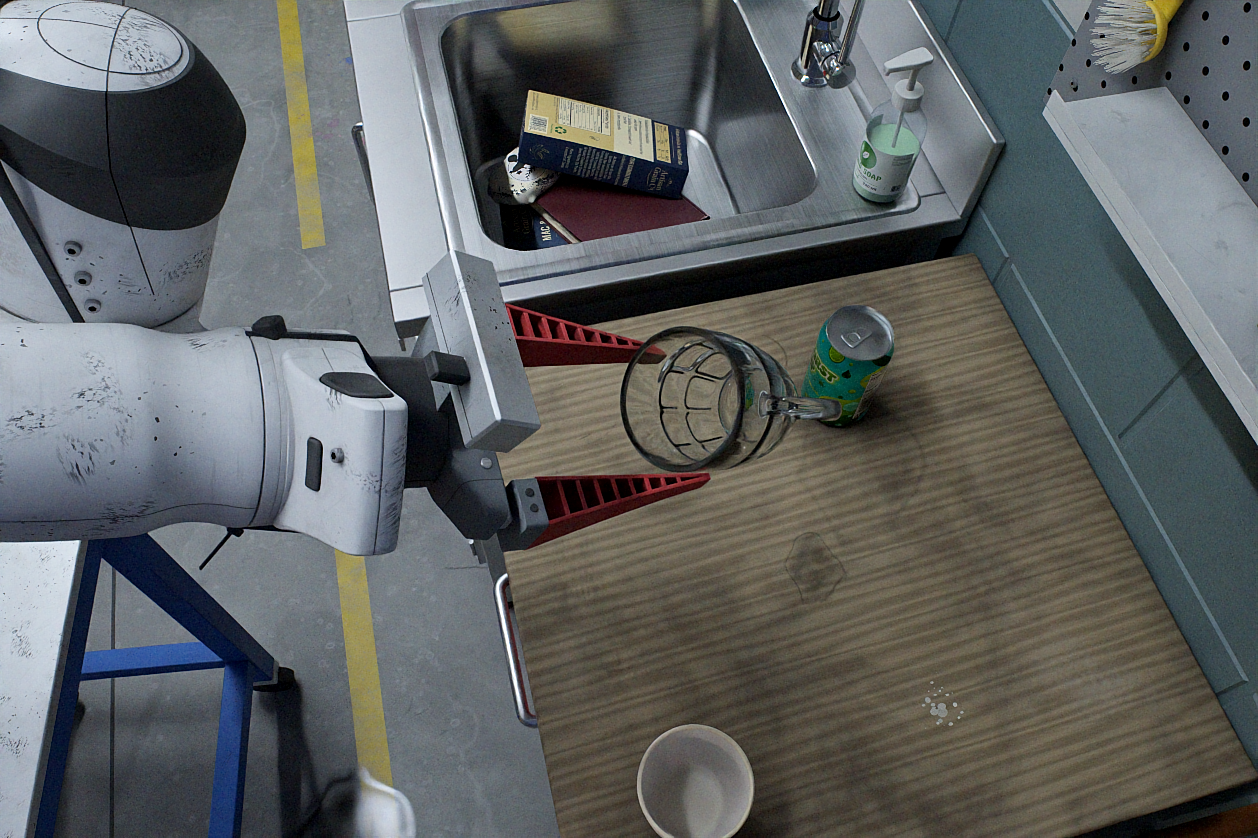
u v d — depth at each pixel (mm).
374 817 1530
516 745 1595
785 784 760
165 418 370
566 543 856
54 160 342
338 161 2239
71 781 1542
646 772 698
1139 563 865
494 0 1192
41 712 884
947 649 819
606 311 1032
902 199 1047
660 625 821
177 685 1625
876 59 1151
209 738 1583
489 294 435
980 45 963
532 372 946
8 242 372
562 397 932
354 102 2338
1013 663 815
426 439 442
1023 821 751
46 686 896
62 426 349
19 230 367
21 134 337
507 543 471
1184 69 681
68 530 369
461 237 999
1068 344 922
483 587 1731
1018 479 904
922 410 939
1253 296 604
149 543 1130
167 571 1174
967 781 765
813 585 844
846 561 857
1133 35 669
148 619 1680
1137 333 823
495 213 1322
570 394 934
